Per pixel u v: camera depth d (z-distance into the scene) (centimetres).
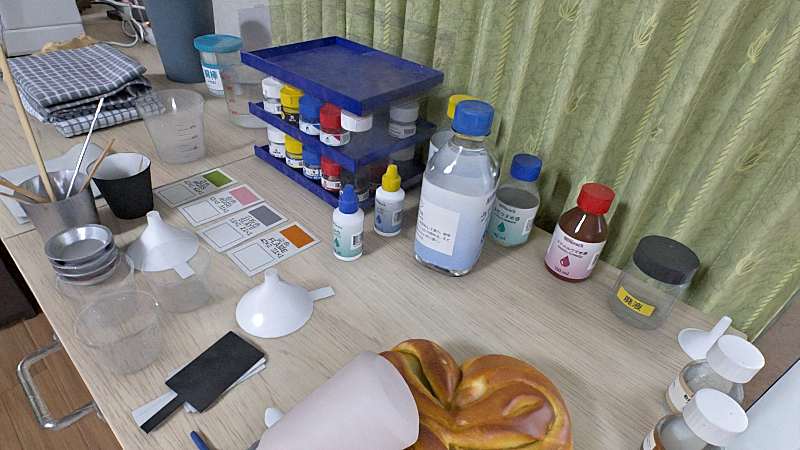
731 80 39.5
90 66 64.8
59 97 58.0
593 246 42.1
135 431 29.8
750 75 37.3
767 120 36.8
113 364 31.9
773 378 57.3
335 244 44.3
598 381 36.0
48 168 53.1
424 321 39.5
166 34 74.2
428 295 42.1
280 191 54.3
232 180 55.2
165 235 42.2
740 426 25.4
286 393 32.8
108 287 39.7
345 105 43.5
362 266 44.6
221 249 44.8
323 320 38.7
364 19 62.2
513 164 44.9
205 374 33.1
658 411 34.2
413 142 52.9
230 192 53.0
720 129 40.1
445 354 31.5
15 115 64.4
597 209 40.6
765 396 59.9
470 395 28.6
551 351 38.0
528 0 48.8
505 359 31.5
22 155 56.0
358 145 51.5
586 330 40.2
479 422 27.1
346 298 41.0
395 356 31.2
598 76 46.5
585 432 32.3
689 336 39.9
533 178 44.7
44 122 59.8
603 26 43.2
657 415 33.9
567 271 44.3
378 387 23.3
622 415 33.7
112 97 63.0
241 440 29.8
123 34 99.6
